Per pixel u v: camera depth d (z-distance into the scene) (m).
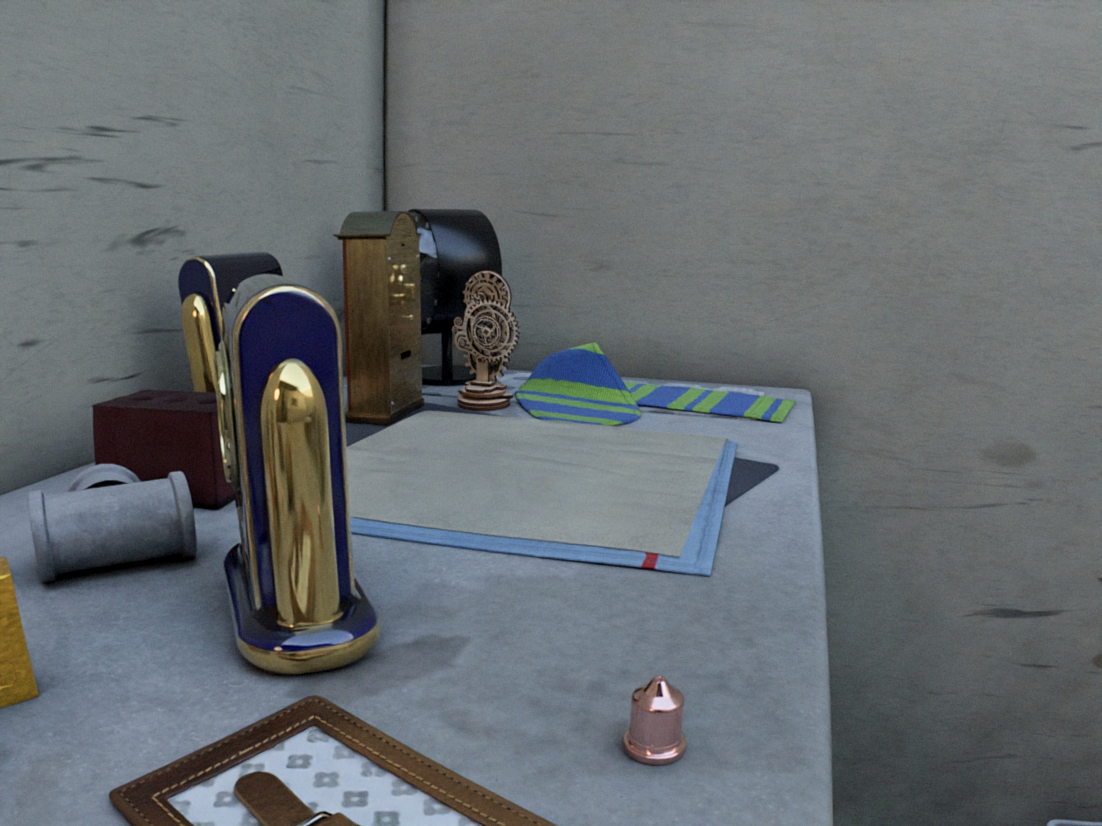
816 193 0.700
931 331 0.697
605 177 0.750
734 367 0.755
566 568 0.340
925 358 0.703
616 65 0.724
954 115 0.652
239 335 0.235
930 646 0.756
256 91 0.603
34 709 0.216
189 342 0.472
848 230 0.699
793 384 0.742
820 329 0.725
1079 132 0.623
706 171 0.723
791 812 0.189
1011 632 0.730
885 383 0.718
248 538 0.250
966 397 0.700
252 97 0.599
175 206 0.533
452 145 0.784
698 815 0.190
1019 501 0.704
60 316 0.445
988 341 0.684
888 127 0.670
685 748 0.215
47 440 0.442
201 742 0.211
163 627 0.275
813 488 0.450
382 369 0.566
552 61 0.740
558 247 0.777
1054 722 0.734
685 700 0.242
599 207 0.758
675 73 0.711
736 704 0.239
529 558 0.349
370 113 0.776
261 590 0.253
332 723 0.219
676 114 0.719
